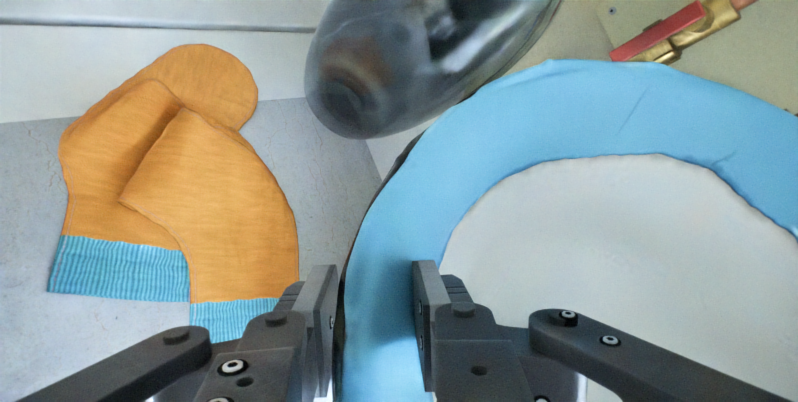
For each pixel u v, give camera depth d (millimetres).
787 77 350
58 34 287
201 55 343
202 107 327
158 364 73
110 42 306
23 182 249
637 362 68
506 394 54
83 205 261
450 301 98
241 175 320
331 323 112
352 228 377
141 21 327
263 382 58
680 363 67
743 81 372
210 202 301
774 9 346
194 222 293
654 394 62
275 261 323
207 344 82
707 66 388
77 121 274
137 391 69
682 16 325
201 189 295
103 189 270
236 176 317
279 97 378
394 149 440
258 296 307
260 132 353
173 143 286
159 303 271
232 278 301
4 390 215
